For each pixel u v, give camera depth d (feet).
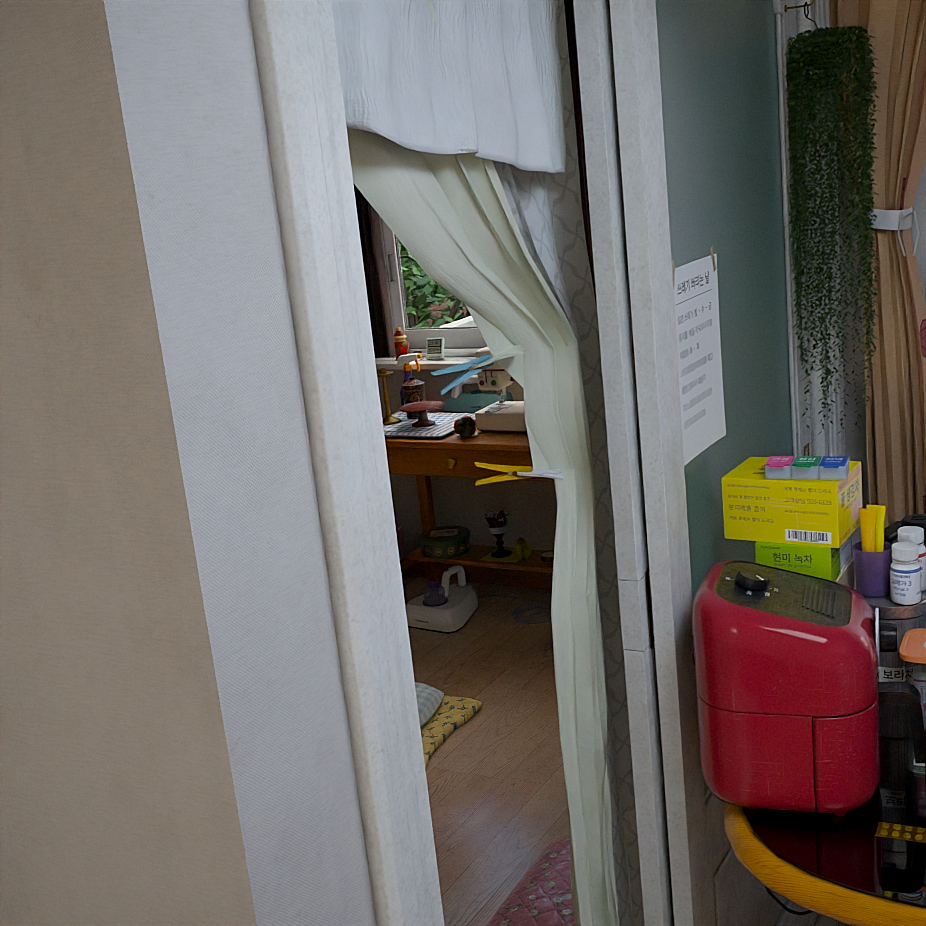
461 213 5.050
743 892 7.160
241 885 3.167
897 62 7.410
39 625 3.298
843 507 6.082
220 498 3.000
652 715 6.120
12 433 3.145
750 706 5.531
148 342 2.824
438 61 4.716
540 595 15.451
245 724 3.111
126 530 3.029
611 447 5.778
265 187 3.105
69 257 2.878
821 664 5.378
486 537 15.949
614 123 5.465
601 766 6.282
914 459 8.008
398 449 14.208
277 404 3.177
